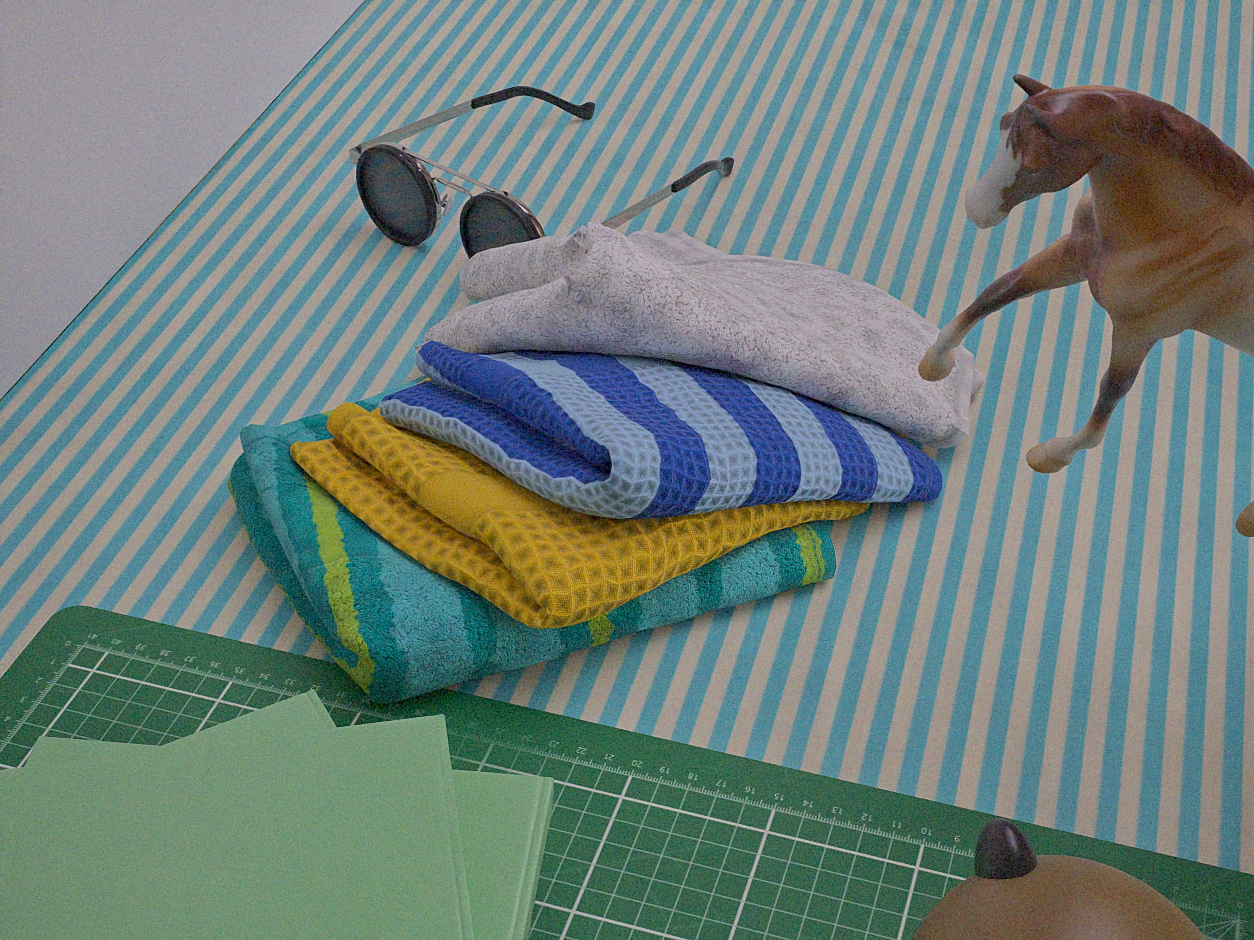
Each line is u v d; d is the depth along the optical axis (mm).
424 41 1083
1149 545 734
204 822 572
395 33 1091
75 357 834
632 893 597
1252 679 676
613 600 651
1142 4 1122
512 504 668
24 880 555
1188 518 747
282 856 562
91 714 659
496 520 655
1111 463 774
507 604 647
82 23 822
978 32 1092
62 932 540
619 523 667
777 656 685
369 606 650
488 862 572
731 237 914
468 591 663
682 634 694
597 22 1103
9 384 813
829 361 736
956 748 649
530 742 648
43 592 712
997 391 814
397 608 649
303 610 688
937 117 1010
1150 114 496
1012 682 675
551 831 617
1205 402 808
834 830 617
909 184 954
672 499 656
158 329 851
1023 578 719
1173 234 527
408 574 665
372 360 832
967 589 714
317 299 871
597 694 670
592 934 585
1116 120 493
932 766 643
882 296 814
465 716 658
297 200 942
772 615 702
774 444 691
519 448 681
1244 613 703
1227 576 719
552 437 693
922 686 673
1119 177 516
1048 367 828
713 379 725
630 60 1064
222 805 578
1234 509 751
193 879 555
